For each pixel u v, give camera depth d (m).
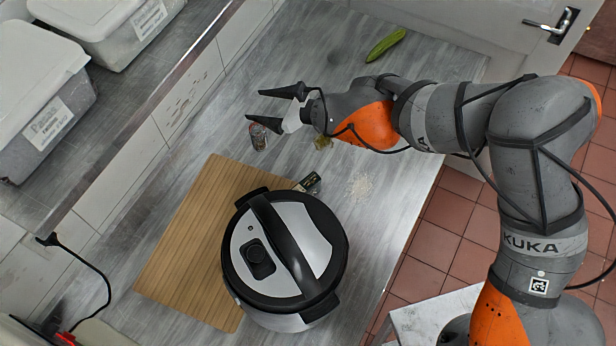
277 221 0.961
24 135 0.624
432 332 1.237
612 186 2.278
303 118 1.114
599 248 2.133
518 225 0.768
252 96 1.528
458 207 2.260
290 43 1.634
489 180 0.720
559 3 1.405
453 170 2.358
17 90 0.615
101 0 0.693
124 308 1.211
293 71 1.572
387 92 1.032
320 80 1.548
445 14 1.650
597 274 2.076
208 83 1.383
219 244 1.282
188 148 1.382
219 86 1.426
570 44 1.490
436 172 1.364
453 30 1.700
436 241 2.182
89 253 1.182
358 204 1.326
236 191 1.359
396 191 1.340
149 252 1.283
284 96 1.192
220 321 1.182
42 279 1.080
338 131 1.053
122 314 1.204
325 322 1.173
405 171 1.370
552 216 0.732
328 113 1.054
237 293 0.991
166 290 1.227
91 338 1.130
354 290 1.209
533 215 0.742
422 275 2.107
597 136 2.418
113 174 1.156
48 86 0.618
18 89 0.616
